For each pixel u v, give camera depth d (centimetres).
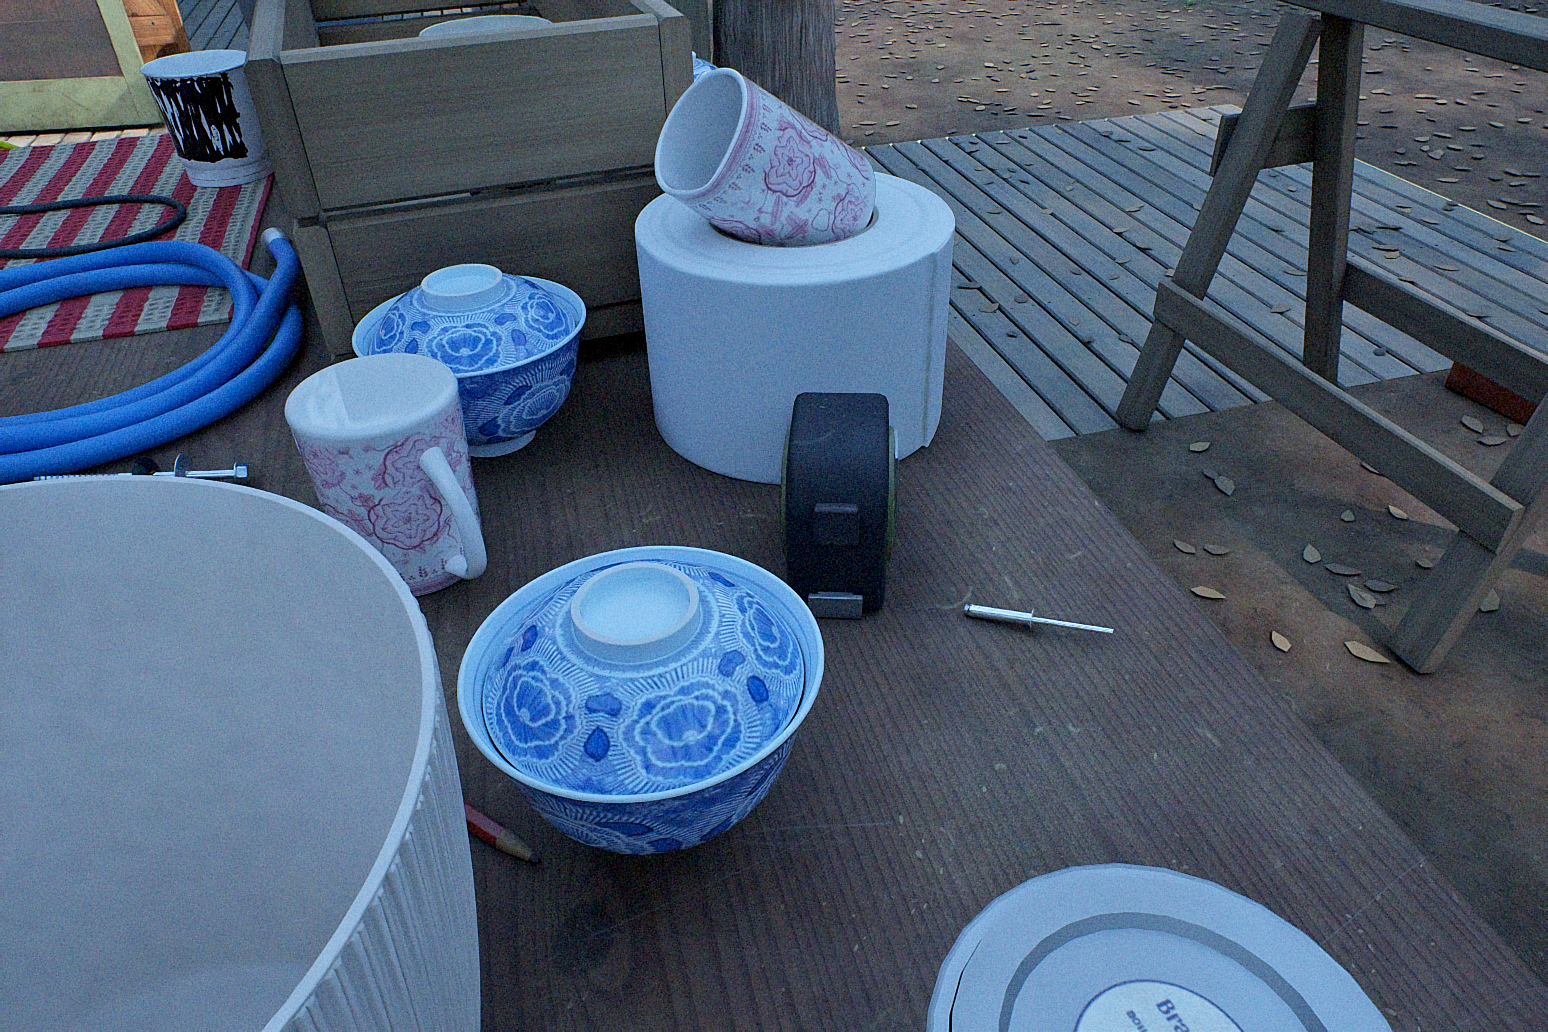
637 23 53.7
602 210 58.1
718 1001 31.2
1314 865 34.2
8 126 375.7
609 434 56.6
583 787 29.9
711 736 30.3
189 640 27.1
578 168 56.5
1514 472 135.5
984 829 35.7
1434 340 180.6
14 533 25.1
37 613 26.2
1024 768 37.8
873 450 42.2
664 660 31.0
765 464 51.8
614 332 62.3
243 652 27.1
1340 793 36.5
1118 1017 20.4
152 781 29.1
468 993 21.1
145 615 26.8
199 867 30.5
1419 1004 30.5
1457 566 142.4
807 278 46.4
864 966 31.9
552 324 52.0
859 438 42.8
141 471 51.7
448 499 43.0
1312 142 184.6
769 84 306.8
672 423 53.9
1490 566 138.4
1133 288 251.2
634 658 30.9
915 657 42.4
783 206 48.2
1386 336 228.4
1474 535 139.4
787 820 36.3
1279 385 167.4
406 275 56.6
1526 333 227.8
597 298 60.8
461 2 93.5
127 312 70.0
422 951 17.6
